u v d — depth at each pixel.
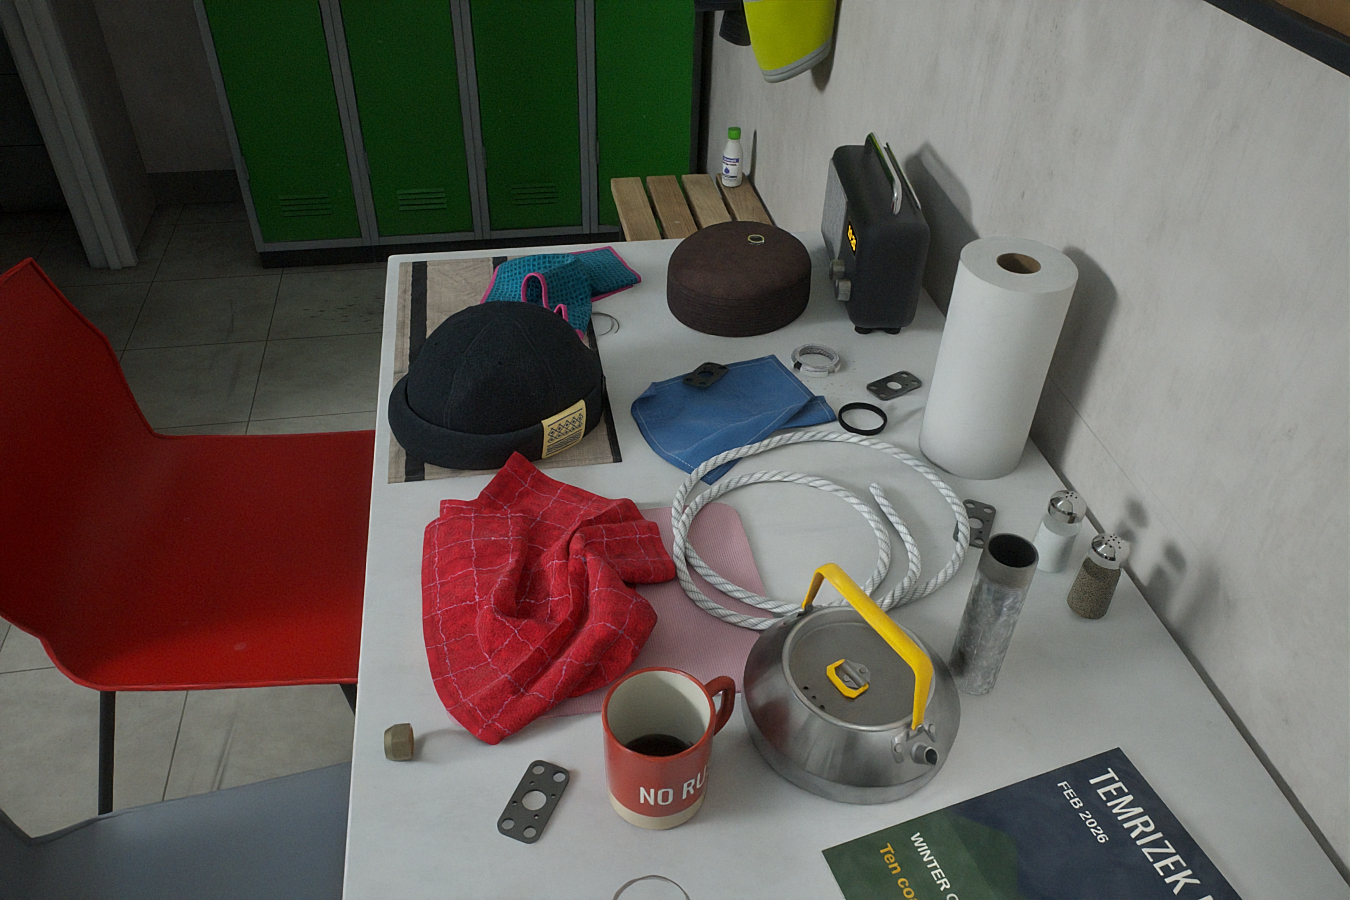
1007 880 0.741
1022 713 0.861
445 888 0.727
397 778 0.794
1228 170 0.826
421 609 0.927
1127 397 0.989
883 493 1.055
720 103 2.560
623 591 0.874
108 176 2.656
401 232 2.801
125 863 1.009
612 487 1.064
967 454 1.075
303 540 1.383
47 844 0.987
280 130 2.572
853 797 0.777
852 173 1.322
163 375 2.416
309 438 1.512
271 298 2.695
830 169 1.391
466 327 1.053
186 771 1.609
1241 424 0.838
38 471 1.248
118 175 2.785
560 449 1.097
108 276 2.753
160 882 1.001
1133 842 0.768
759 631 0.914
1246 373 0.827
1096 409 1.043
